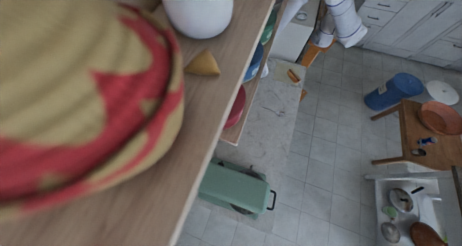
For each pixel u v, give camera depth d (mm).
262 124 1106
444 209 1081
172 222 149
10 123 63
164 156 175
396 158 1589
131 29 97
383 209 1517
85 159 80
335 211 1652
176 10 203
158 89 100
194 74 223
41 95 65
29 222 148
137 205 155
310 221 1614
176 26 228
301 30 1143
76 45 72
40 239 143
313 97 2240
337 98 2235
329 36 1302
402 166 1848
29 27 61
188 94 209
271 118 1126
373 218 1628
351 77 2393
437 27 2067
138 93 90
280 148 1035
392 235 1455
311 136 1996
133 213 152
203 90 212
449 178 1109
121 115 85
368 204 1681
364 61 2530
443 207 1090
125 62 87
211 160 963
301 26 1118
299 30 1148
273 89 1230
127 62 88
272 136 1069
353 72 2434
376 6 2092
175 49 116
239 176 614
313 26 1106
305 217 1628
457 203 1031
